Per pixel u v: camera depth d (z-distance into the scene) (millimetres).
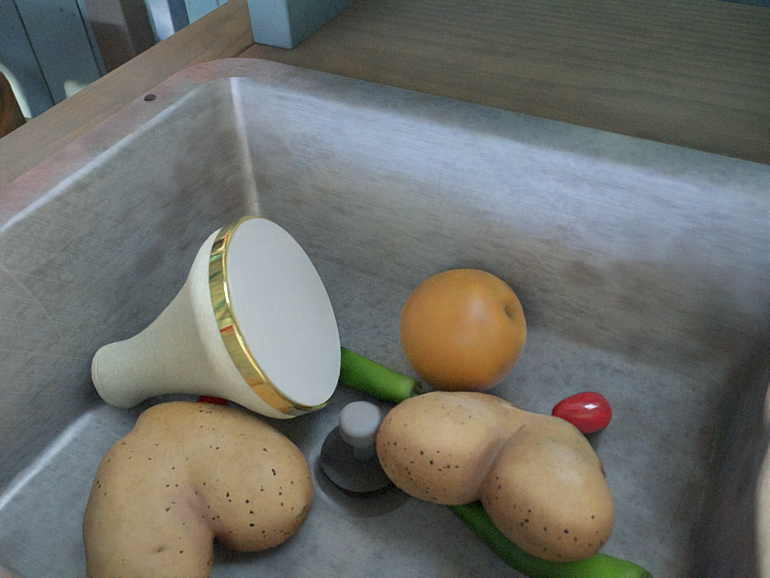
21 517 357
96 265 386
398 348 429
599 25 479
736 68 426
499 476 292
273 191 475
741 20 475
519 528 277
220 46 480
